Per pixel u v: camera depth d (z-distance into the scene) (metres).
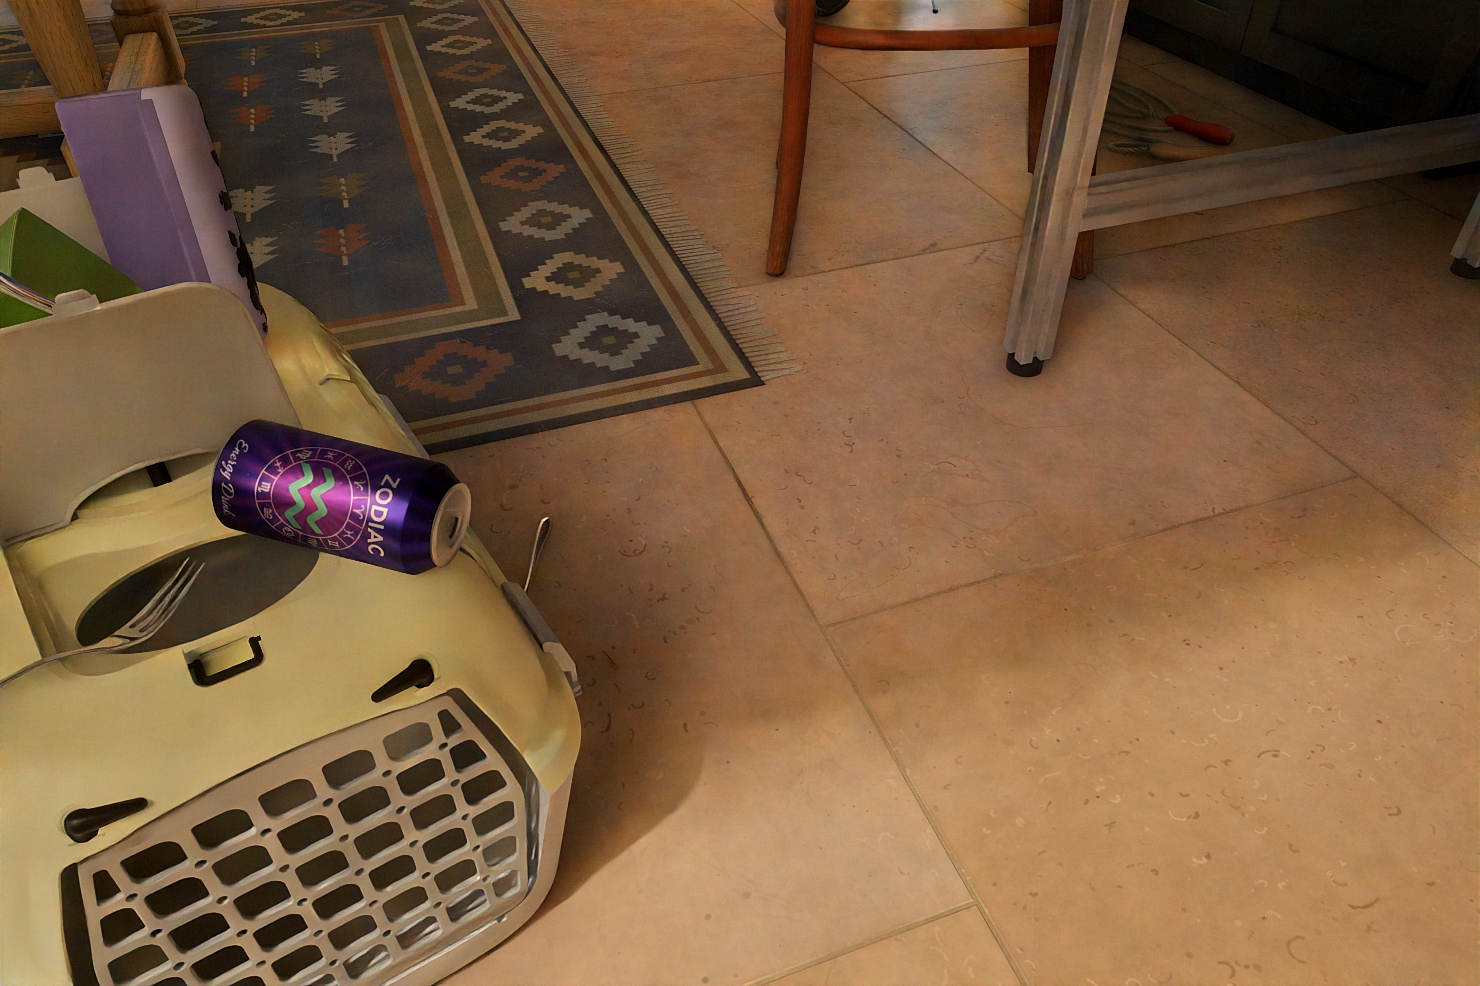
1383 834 0.745
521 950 0.681
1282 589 0.936
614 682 0.856
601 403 1.159
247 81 2.010
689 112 1.886
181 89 0.624
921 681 0.855
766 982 0.665
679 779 0.783
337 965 0.592
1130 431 1.123
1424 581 0.944
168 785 0.476
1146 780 0.780
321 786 0.522
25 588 0.531
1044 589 0.937
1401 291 1.361
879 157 1.719
